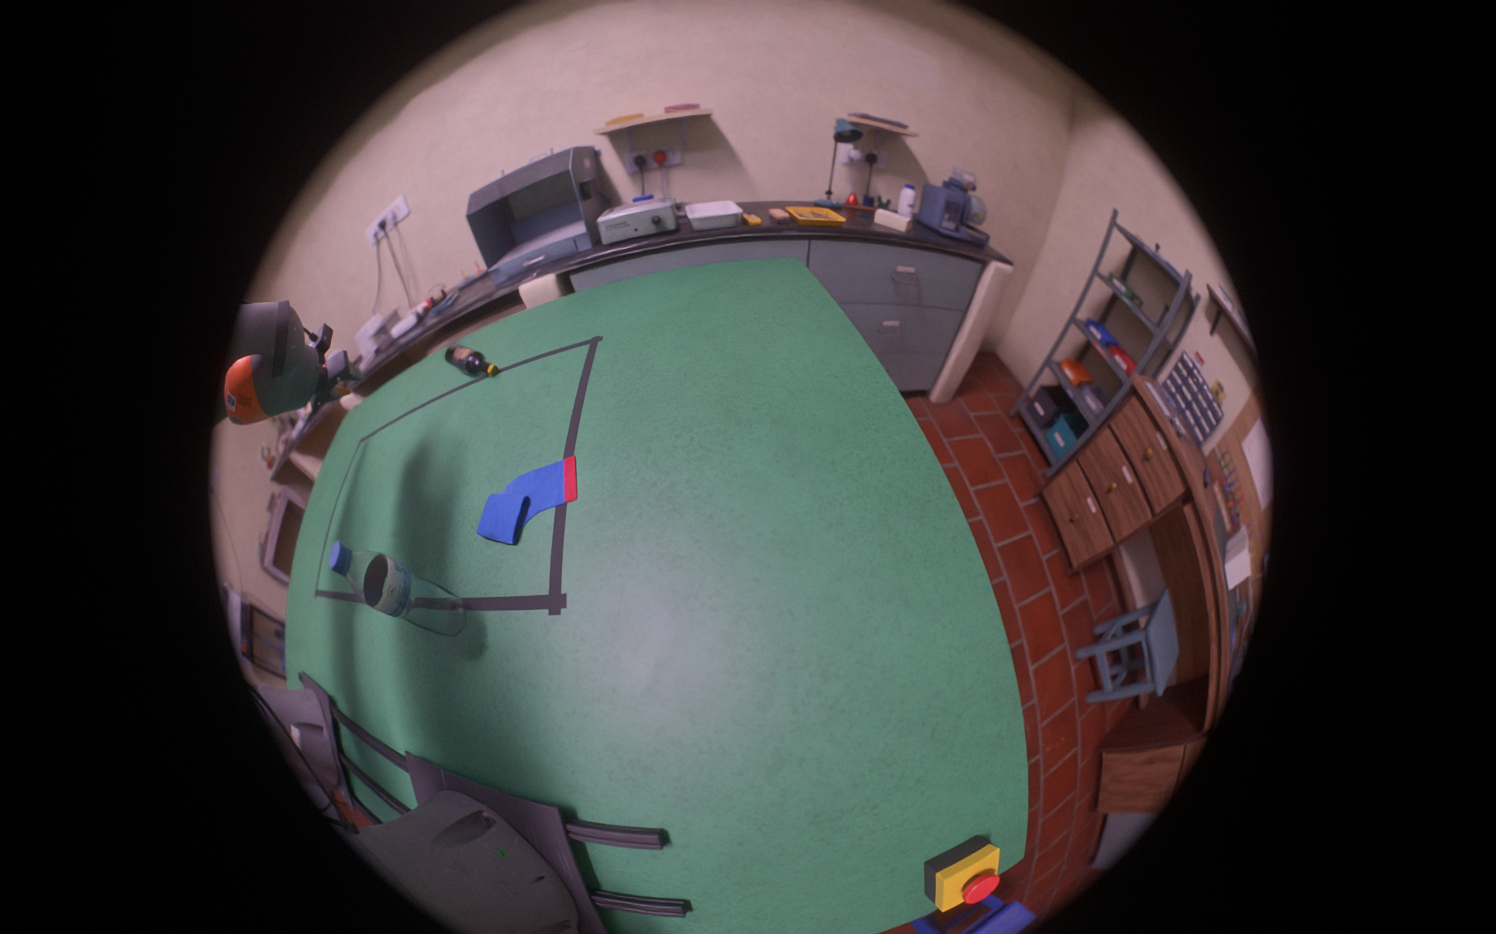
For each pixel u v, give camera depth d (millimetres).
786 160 781
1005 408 1420
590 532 361
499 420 474
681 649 294
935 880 106
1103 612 798
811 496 374
